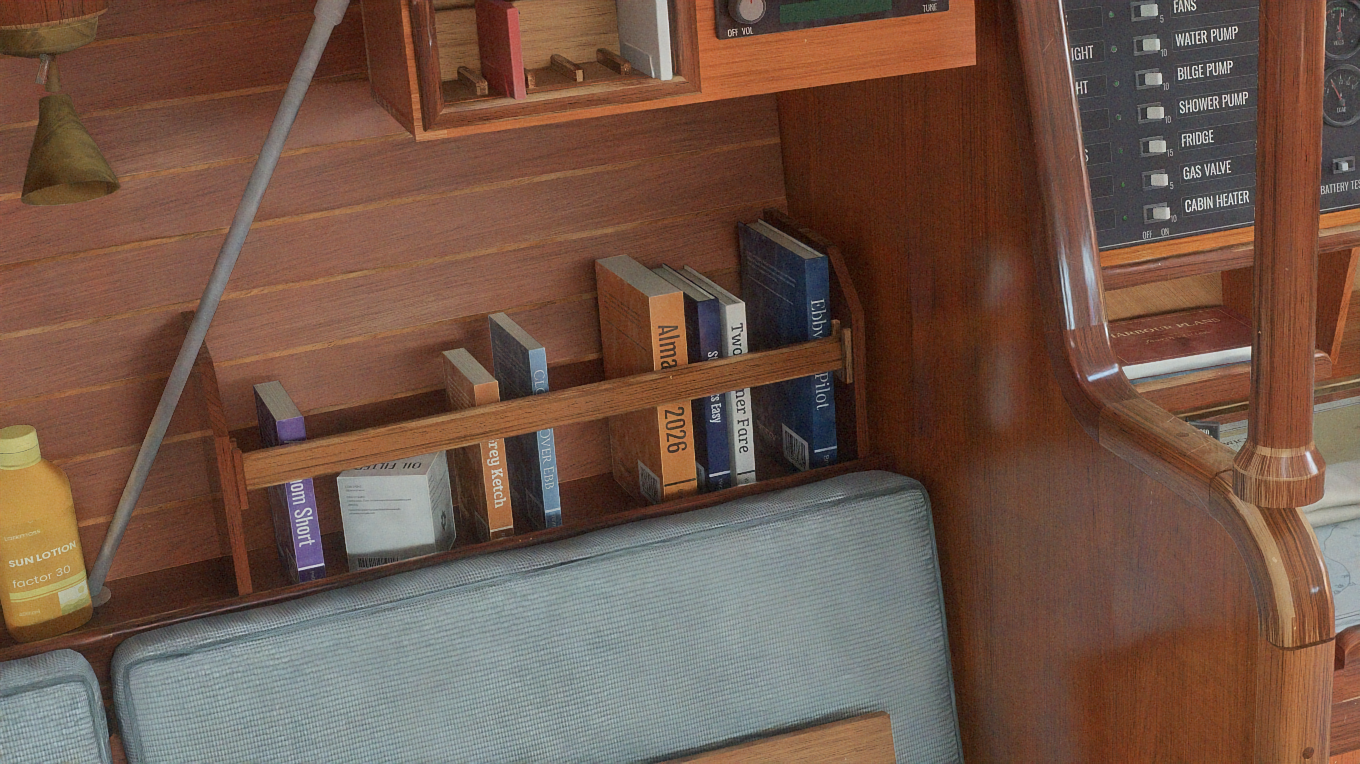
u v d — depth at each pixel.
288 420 1.767
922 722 1.848
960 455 1.786
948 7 1.492
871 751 1.765
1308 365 1.281
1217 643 1.415
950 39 1.509
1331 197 1.932
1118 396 1.511
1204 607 1.424
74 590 1.793
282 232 1.908
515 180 1.985
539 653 1.705
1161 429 1.445
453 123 1.398
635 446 1.967
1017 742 1.772
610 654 1.728
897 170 1.811
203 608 1.718
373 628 1.661
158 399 1.890
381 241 1.944
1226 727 1.422
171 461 1.903
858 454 1.942
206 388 1.719
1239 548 1.343
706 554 1.756
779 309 1.978
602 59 1.493
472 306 1.988
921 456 1.871
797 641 1.788
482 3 1.438
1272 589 1.313
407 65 1.386
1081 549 1.592
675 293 1.855
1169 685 1.492
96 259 1.849
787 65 1.474
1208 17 1.856
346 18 1.897
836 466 1.918
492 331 1.943
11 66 1.796
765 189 2.081
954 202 1.708
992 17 1.582
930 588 1.840
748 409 1.918
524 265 2.000
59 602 1.784
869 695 1.819
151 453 1.726
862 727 1.761
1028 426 1.646
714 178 2.059
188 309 1.887
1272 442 1.296
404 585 1.692
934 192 1.743
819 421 1.952
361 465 1.766
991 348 1.688
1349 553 1.676
